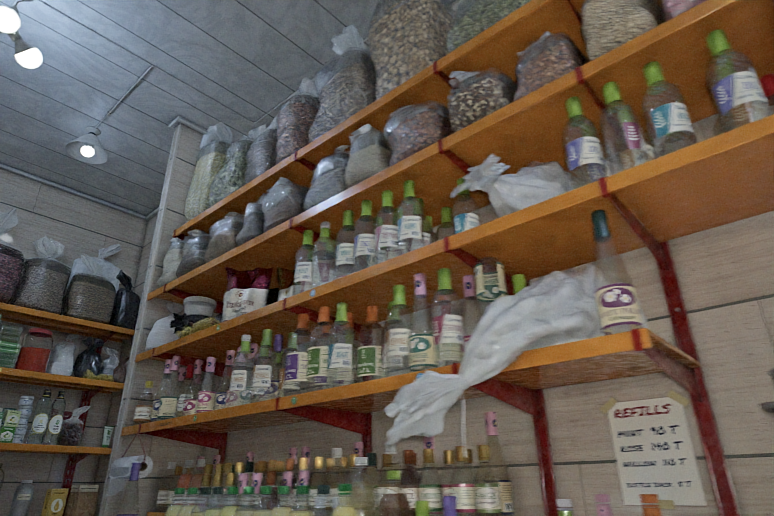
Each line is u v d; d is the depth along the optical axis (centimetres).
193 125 291.8
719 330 117.2
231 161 230.3
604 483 123.7
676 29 103.3
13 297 299.7
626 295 96.4
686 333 121.1
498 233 118.9
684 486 112.5
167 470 231.0
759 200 111.1
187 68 255.1
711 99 125.3
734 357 113.7
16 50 208.3
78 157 296.6
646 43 106.9
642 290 131.2
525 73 130.6
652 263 131.5
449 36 152.3
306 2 221.3
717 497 107.0
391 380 126.4
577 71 116.2
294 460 174.9
